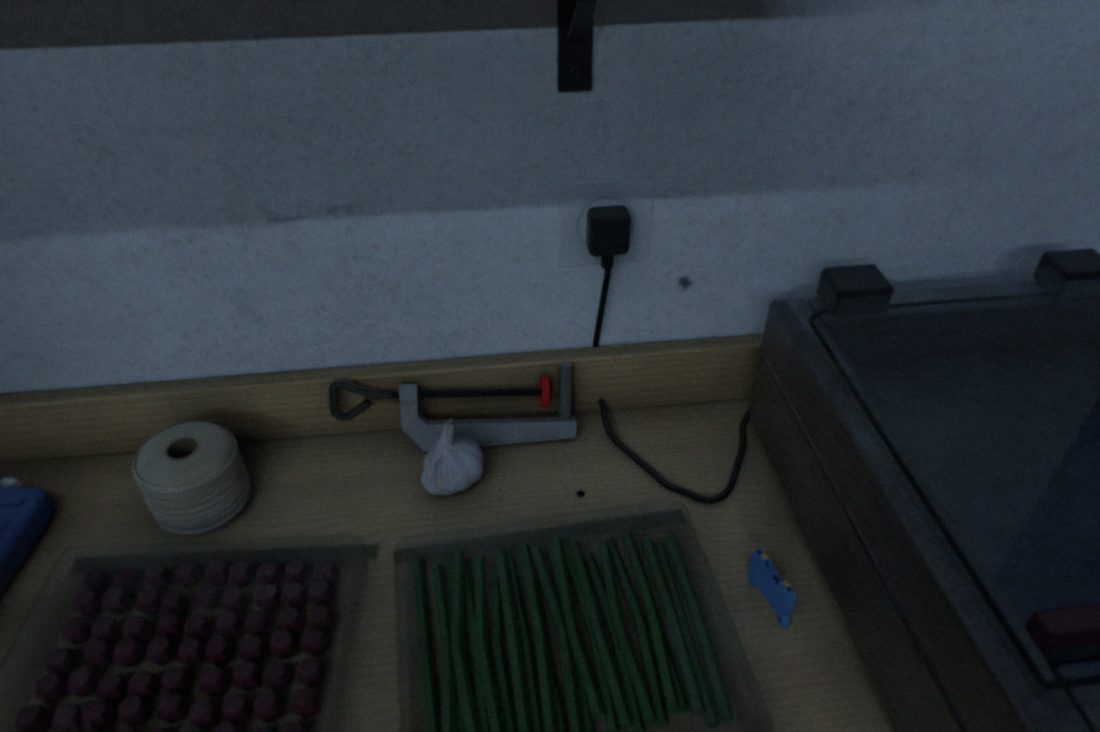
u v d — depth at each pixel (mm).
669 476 725
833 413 576
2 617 613
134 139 591
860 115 652
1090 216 745
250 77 574
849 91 637
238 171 616
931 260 755
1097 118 681
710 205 687
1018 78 648
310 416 750
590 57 586
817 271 746
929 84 642
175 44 554
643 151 648
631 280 726
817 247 729
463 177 643
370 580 638
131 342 702
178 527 659
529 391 741
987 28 619
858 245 733
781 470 687
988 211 727
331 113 597
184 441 668
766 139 655
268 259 667
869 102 645
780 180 680
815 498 620
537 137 629
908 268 757
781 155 666
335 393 719
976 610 442
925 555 473
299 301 697
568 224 681
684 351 758
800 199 695
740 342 766
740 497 705
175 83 570
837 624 605
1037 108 668
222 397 723
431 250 681
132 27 544
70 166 598
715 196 682
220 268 667
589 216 661
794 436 652
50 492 713
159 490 631
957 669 446
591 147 640
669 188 672
